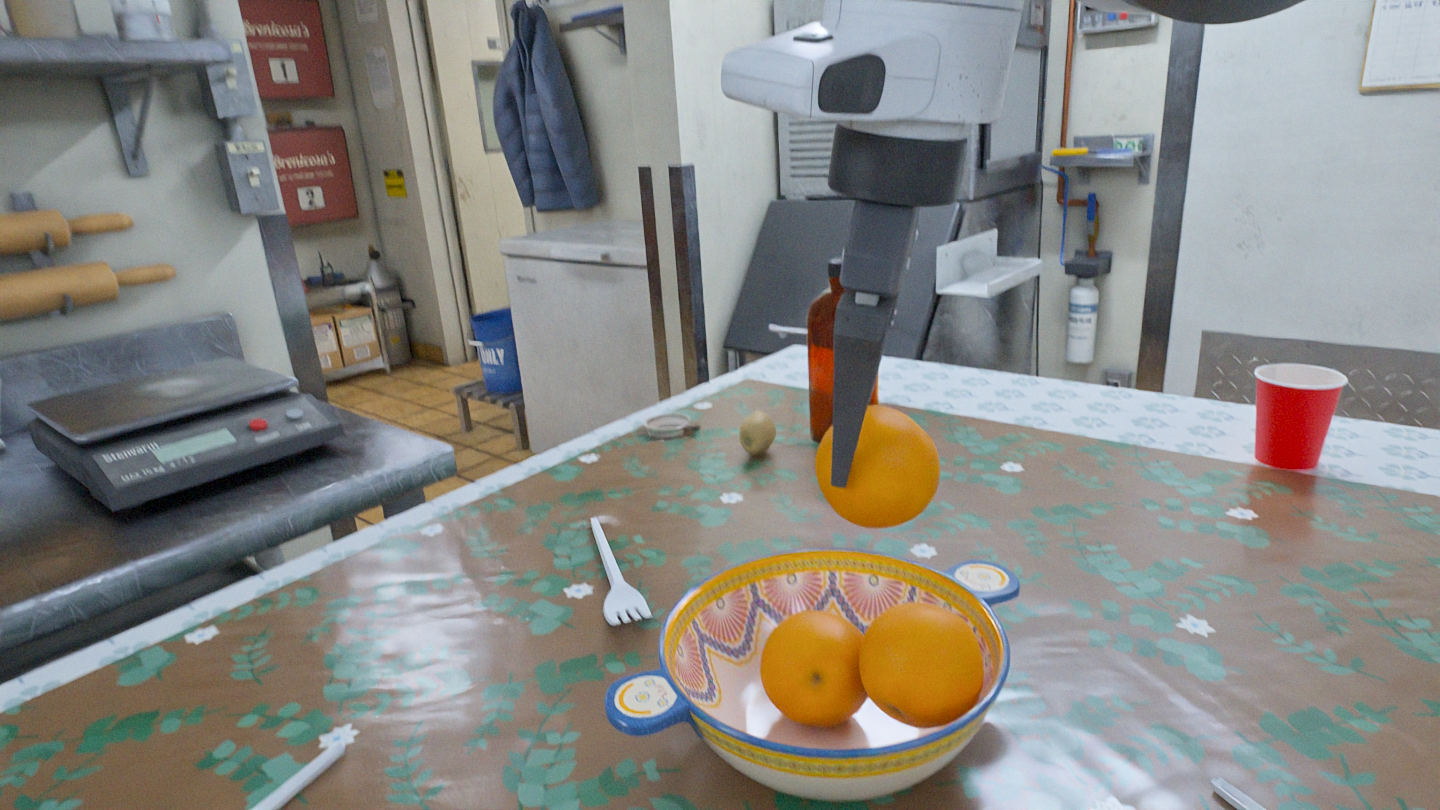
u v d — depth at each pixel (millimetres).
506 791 506
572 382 2923
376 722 573
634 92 2074
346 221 4583
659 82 2014
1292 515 771
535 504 892
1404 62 1743
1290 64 1875
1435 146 1759
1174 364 2208
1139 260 2233
